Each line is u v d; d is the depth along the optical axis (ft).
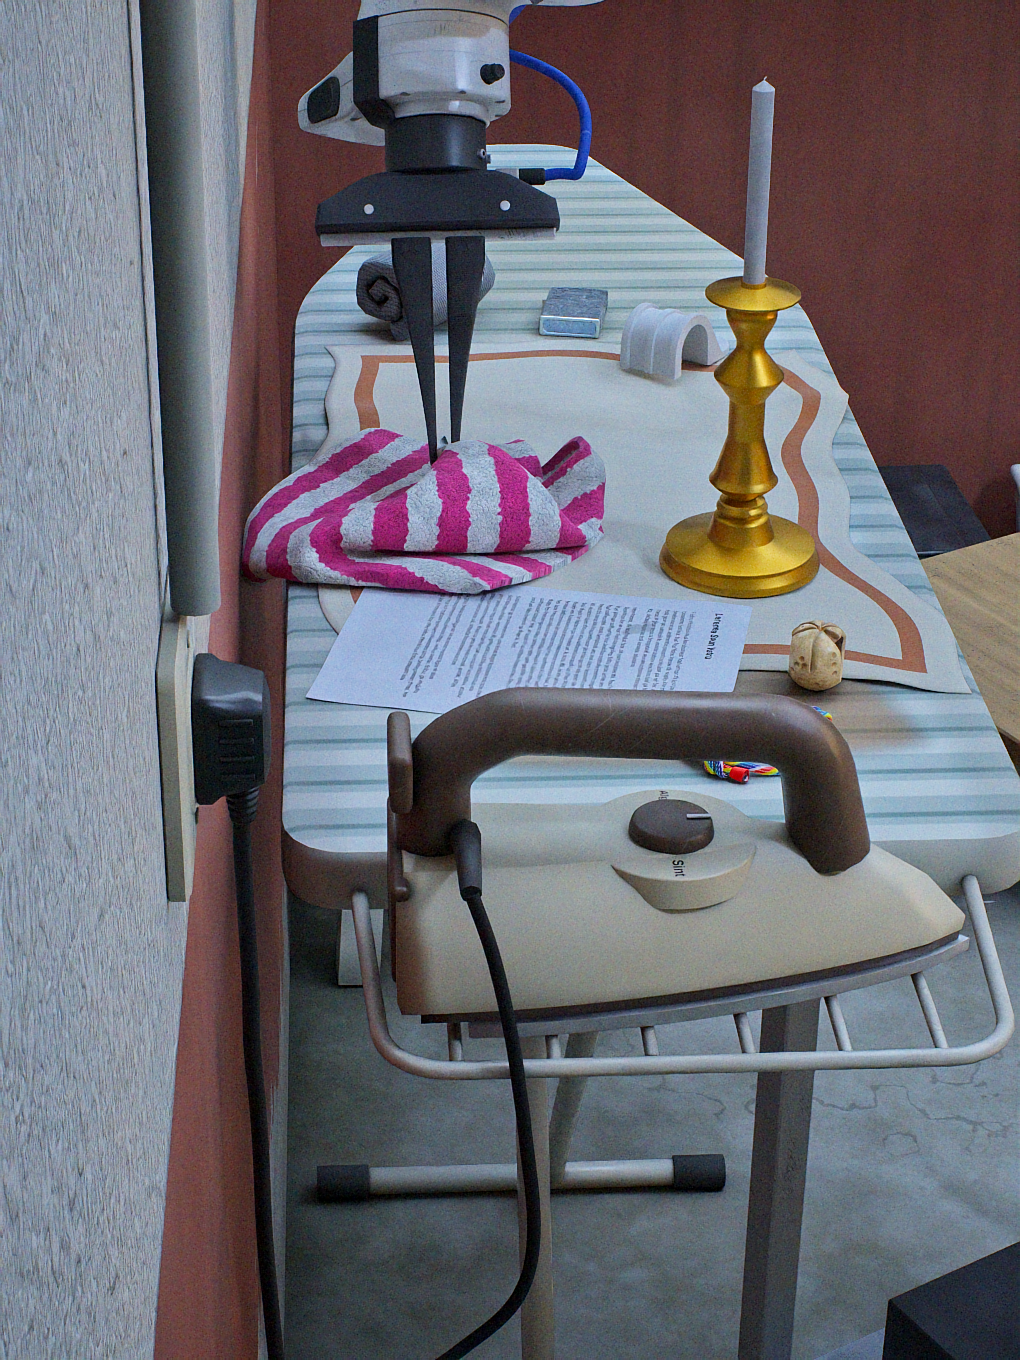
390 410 5.497
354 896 4.039
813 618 4.708
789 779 3.727
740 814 3.840
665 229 6.544
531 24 8.253
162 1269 2.623
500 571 4.785
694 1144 7.918
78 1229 1.846
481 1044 8.339
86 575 1.990
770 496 5.168
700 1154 7.744
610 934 3.696
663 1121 8.012
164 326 2.637
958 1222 7.624
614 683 4.494
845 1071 8.242
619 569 4.875
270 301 7.658
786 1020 5.779
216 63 4.398
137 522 2.501
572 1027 3.724
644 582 4.827
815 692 4.480
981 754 4.305
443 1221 7.597
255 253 6.297
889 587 4.820
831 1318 7.266
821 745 3.692
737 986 3.771
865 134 8.487
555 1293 7.338
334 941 8.828
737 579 4.769
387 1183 7.645
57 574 1.787
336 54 8.259
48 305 1.761
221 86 4.581
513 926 3.675
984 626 5.269
